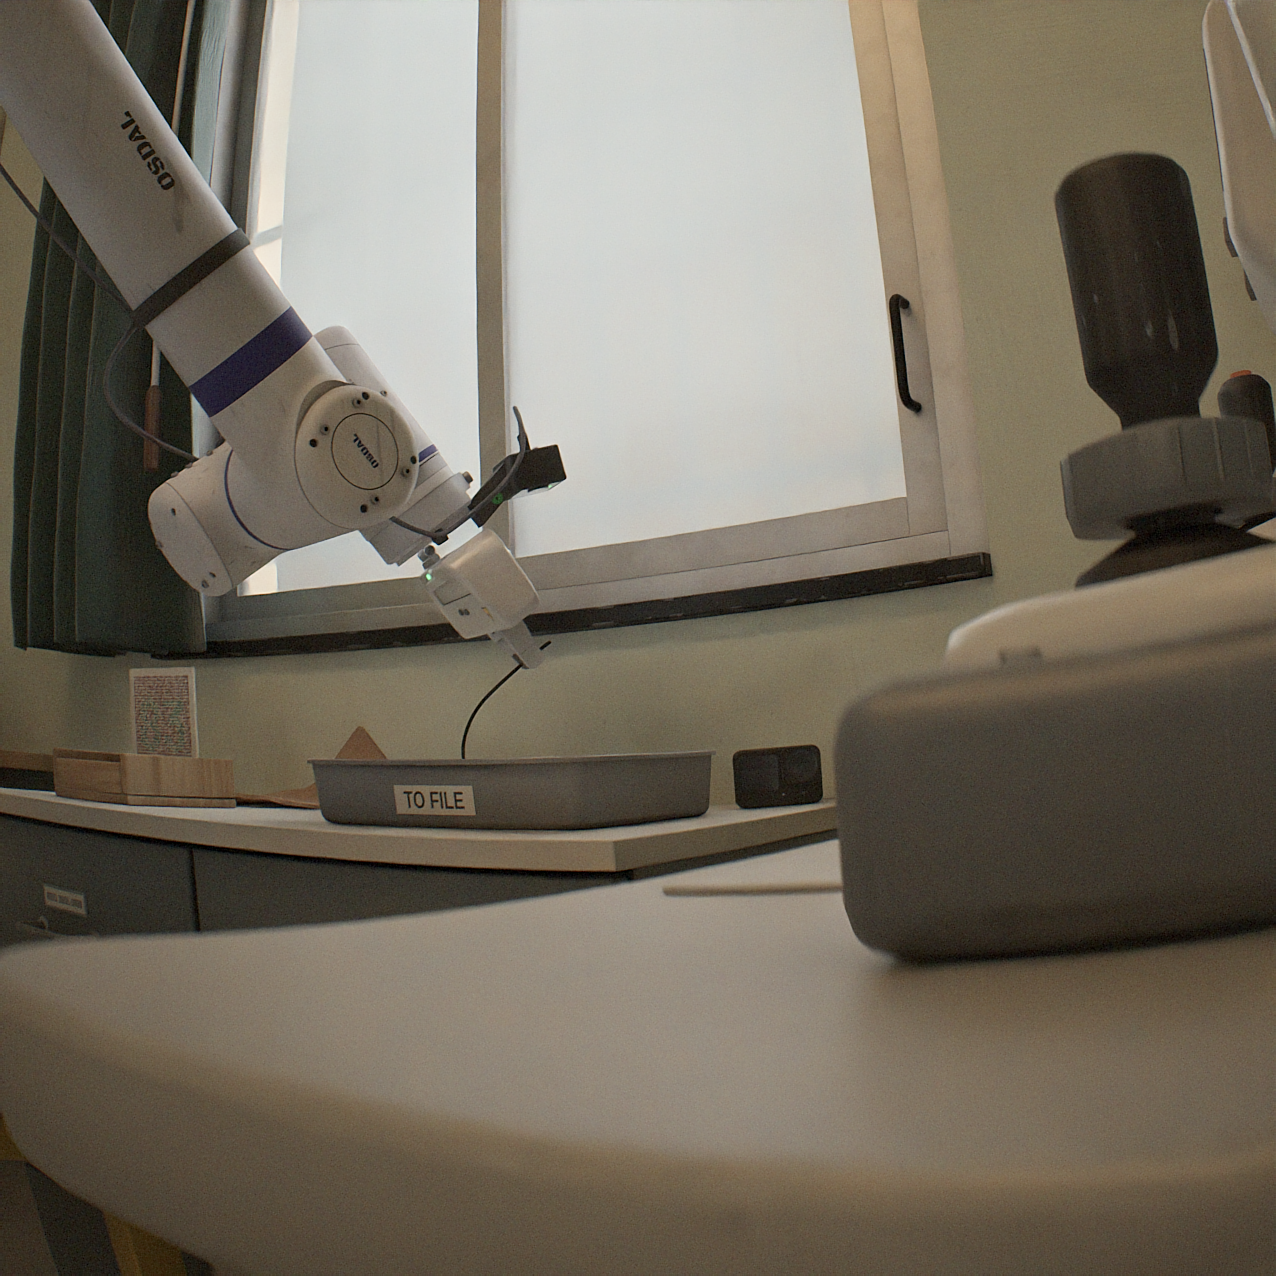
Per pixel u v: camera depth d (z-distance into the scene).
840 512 1.255
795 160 1.389
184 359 0.879
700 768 0.986
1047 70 1.225
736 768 1.060
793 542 1.269
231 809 1.131
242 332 0.879
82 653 1.616
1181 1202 0.053
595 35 1.564
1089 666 0.132
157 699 1.197
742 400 1.346
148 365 1.615
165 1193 0.085
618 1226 0.067
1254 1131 0.056
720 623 1.238
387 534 1.087
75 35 0.837
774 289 1.362
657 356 1.407
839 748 0.142
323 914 0.829
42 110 0.828
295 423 0.887
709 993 0.127
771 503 1.301
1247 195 0.695
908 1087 0.081
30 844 1.008
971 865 0.129
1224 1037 0.078
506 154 1.581
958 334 1.234
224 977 0.129
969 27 1.276
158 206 0.857
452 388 1.570
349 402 0.911
